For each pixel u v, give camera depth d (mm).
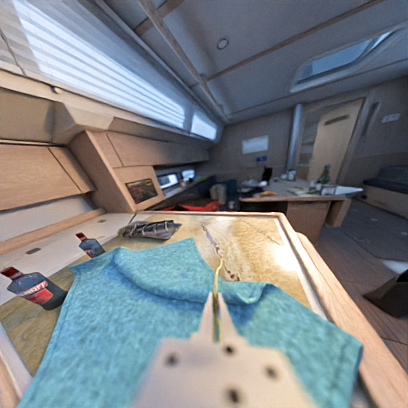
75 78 436
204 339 92
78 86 453
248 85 1043
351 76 1150
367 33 713
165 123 893
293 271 257
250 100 1325
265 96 1288
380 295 659
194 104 1104
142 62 596
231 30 578
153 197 1020
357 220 1493
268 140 2020
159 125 883
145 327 200
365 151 1715
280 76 988
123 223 676
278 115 1827
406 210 1372
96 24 423
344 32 683
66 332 210
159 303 233
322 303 189
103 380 153
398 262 932
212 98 1039
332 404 118
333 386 126
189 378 63
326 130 1989
